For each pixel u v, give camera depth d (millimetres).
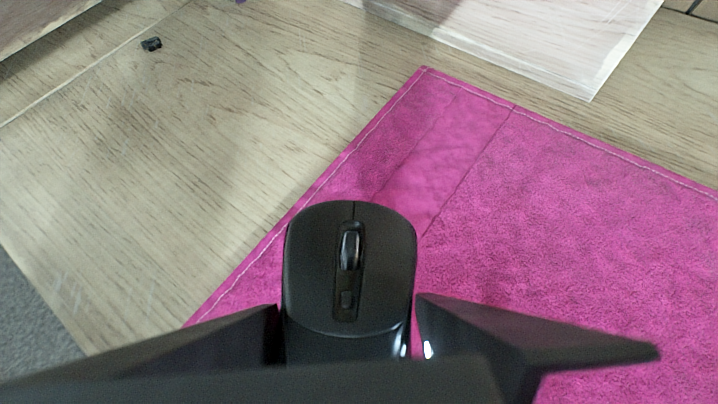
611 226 208
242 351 98
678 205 211
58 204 249
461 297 194
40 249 233
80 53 333
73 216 244
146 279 217
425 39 307
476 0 256
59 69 323
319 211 151
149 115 286
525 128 247
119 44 335
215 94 292
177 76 307
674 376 169
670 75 267
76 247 232
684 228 204
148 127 280
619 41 217
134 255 226
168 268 220
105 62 323
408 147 247
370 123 260
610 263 197
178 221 236
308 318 122
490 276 199
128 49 330
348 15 331
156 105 291
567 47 240
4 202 254
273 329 132
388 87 282
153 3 365
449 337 87
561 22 230
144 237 232
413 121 258
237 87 295
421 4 288
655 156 234
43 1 309
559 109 259
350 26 323
